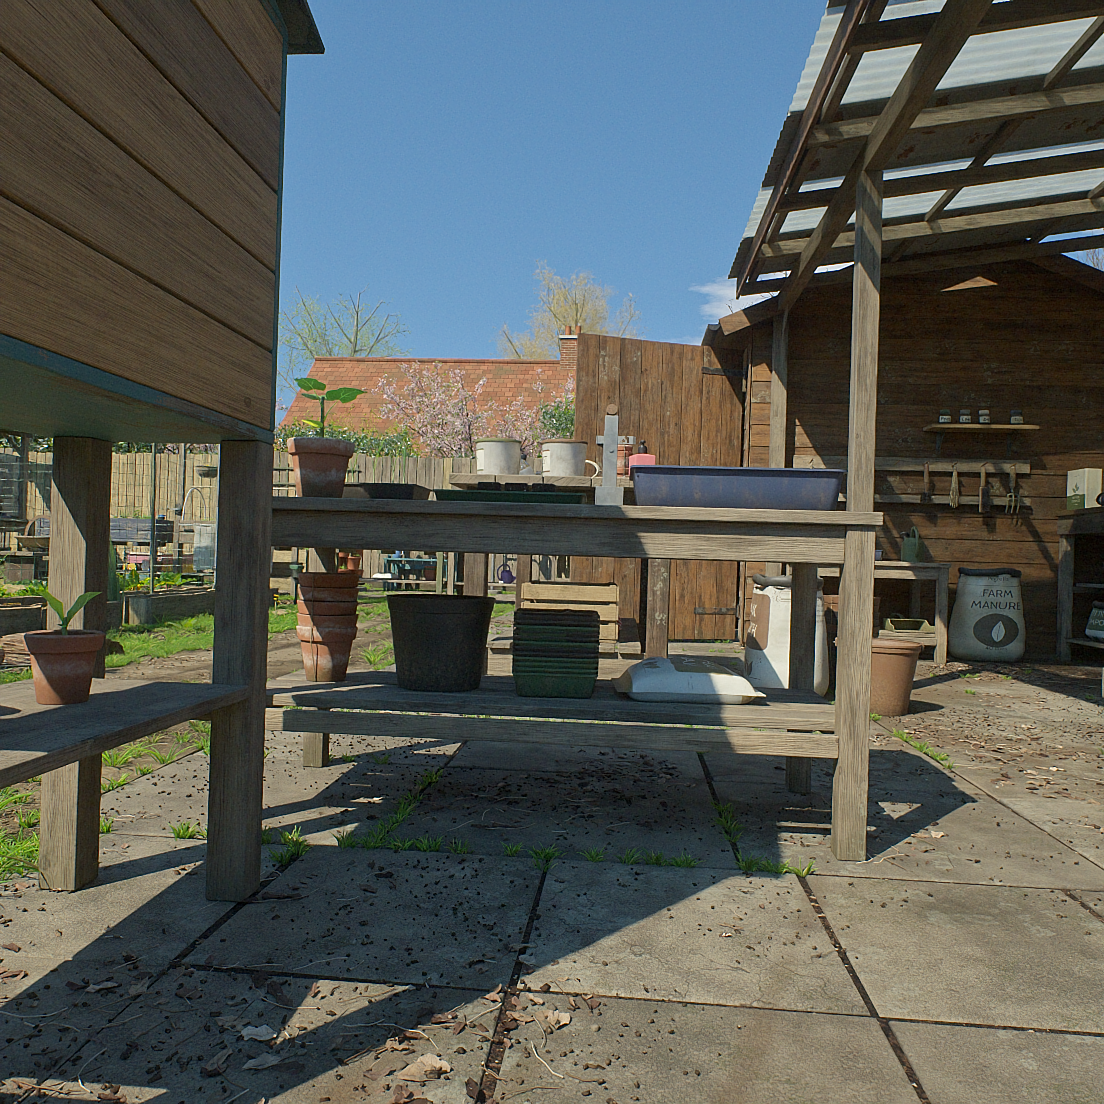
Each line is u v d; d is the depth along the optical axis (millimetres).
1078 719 3096
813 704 1752
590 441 5378
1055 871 1506
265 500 1295
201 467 11067
